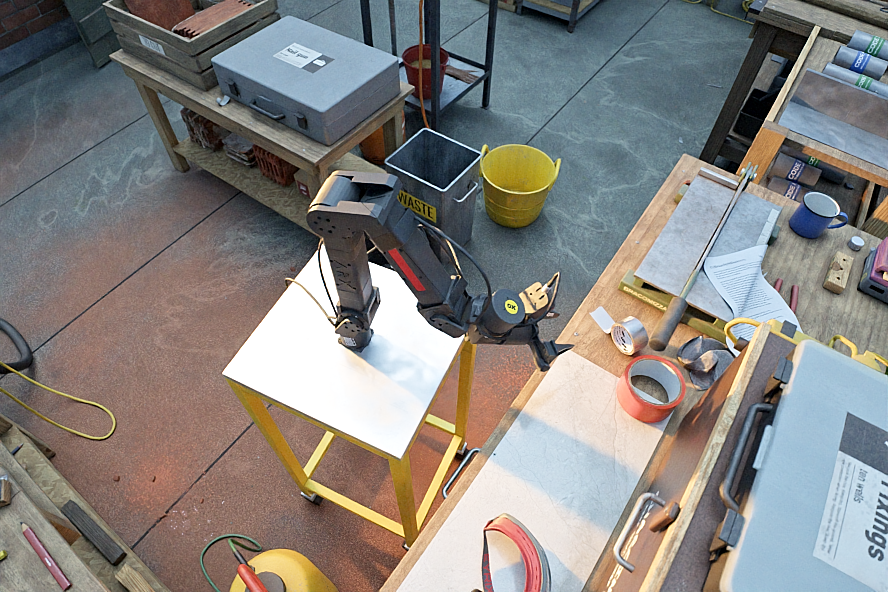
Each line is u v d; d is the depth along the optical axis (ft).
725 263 3.721
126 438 6.083
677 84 10.367
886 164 4.660
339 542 5.467
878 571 1.698
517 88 10.184
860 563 1.714
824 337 3.658
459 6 12.110
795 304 3.763
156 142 9.218
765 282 3.893
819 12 6.396
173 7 7.327
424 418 3.328
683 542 1.965
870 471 1.900
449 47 11.050
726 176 4.626
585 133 9.410
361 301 3.049
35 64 10.506
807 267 4.030
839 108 4.984
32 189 8.537
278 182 7.758
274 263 7.626
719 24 11.855
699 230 3.906
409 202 6.909
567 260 7.692
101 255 7.697
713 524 2.002
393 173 6.686
